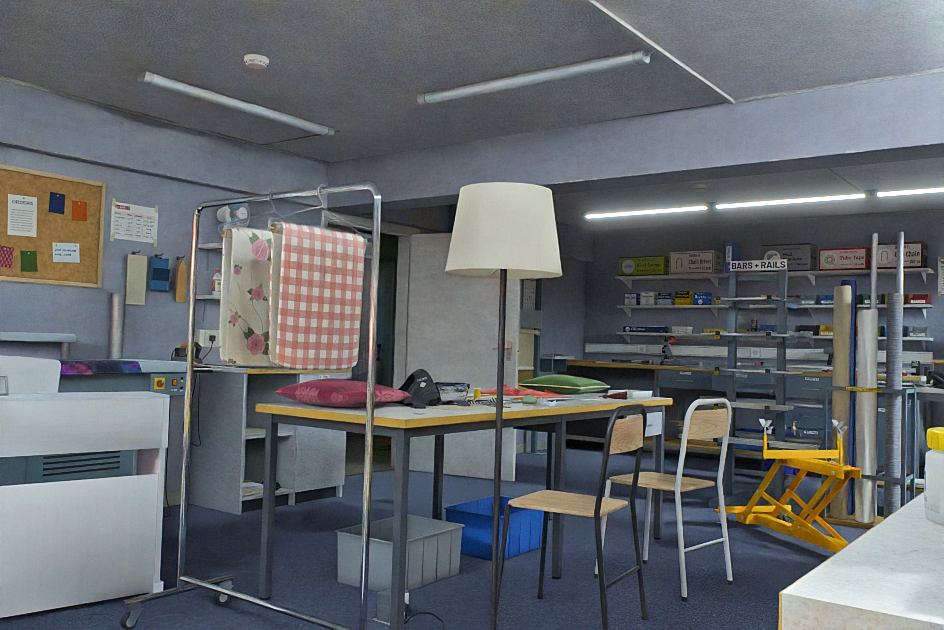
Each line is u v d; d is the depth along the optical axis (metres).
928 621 0.459
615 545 4.477
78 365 4.111
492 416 3.314
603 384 4.840
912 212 7.349
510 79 4.005
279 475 5.367
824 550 4.510
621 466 7.504
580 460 7.820
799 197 6.778
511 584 3.684
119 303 4.782
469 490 6.027
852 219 7.642
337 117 4.859
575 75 3.838
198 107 4.738
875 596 0.504
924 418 7.117
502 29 3.428
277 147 5.668
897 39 3.404
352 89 4.309
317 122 4.984
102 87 4.409
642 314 8.846
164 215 5.124
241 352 2.793
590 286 9.234
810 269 7.619
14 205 4.405
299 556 4.048
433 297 6.818
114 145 4.779
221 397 5.102
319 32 3.525
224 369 5.081
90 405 3.177
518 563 4.044
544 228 2.624
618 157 4.686
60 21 3.491
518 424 3.522
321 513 5.068
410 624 3.120
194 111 4.825
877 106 3.893
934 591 0.519
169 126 5.059
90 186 4.735
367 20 3.377
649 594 3.598
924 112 3.774
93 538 3.202
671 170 4.493
